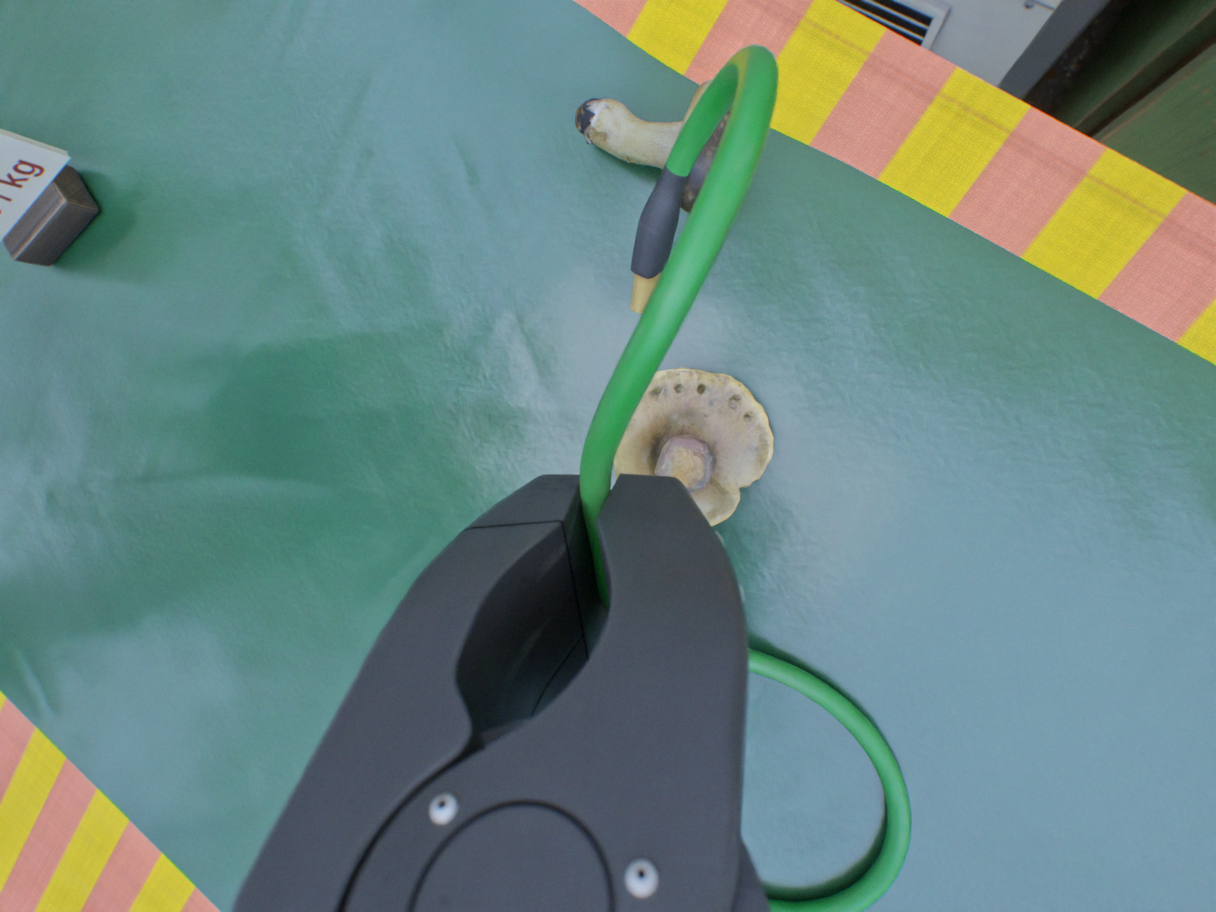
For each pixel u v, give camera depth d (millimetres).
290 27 246
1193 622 185
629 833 77
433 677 99
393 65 236
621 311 222
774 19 200
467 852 78
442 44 230
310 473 265
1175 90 382
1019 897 206
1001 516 196
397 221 242
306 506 267
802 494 212
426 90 233
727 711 89
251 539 277
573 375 229
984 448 195
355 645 268
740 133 104
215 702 293
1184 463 182
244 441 272
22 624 323
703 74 207
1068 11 506
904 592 206
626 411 121
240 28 252
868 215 197
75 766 324
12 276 300
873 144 196
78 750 321
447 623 109
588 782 83
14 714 333
